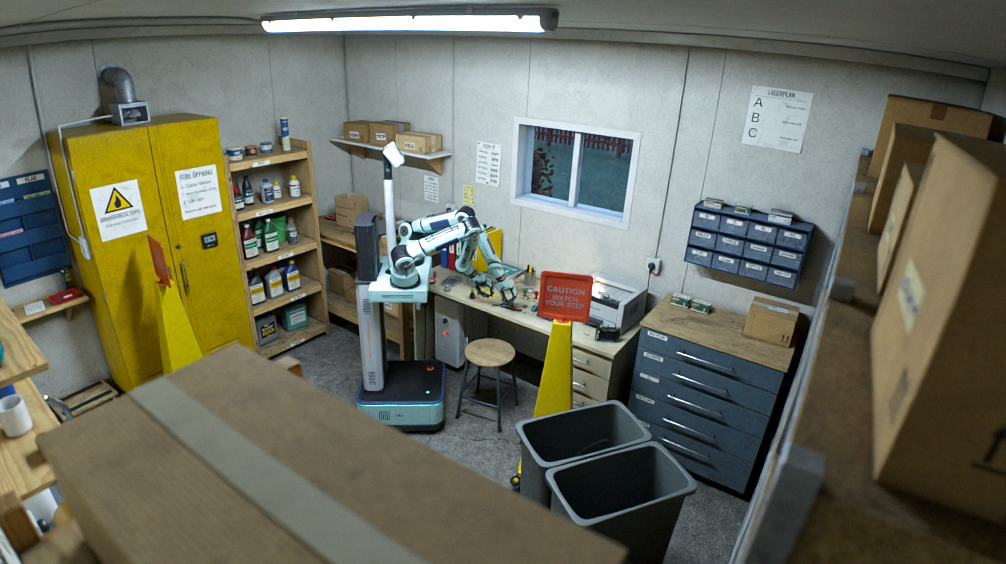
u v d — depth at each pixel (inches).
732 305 119.91
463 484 19.37
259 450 20.38
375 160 173.58
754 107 103.78
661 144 117.62
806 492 17.81
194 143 118.81
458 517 17.98
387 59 156.46
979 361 15.44
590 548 16.99
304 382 24.68
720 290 120.46
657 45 110.97
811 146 100.02
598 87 121.79
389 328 159.11
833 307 32.61
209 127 120.69
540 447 87.98
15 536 20.85
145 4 57.16
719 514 111.02
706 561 100.00
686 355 108.46
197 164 120.85
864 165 82.86
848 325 30.40
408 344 158.25
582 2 54.39
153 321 121.88
